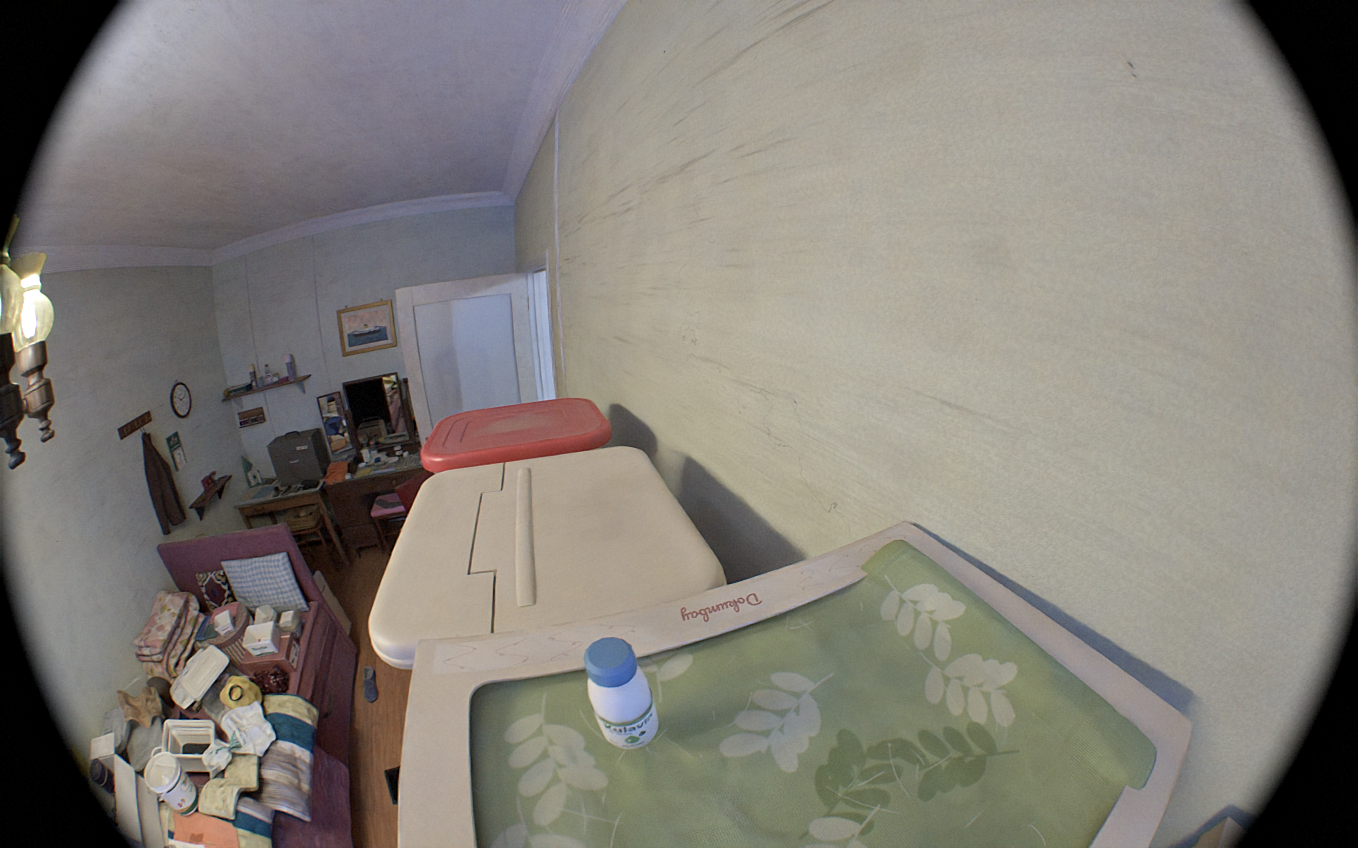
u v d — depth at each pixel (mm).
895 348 296
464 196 2496
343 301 2311
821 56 266
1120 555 138
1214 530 74
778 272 403
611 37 665
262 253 1772
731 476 561
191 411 1334
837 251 328
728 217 458
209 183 667
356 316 2400
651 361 746
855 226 303
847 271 323
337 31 404
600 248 916
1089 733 80
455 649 175
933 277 250
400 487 1913
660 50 502
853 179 289
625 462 563
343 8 338
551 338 1655
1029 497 205
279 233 1783
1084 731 83
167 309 1007
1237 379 61
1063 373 174
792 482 444
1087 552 162
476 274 2825
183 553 889
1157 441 117
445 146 1479
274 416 2179
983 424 235
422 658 164
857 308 323
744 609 220
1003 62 136
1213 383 78
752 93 361
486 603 295
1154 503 118
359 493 2400
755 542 532
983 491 239
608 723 122
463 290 2140
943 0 144
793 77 304
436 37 624
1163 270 97
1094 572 155
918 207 244
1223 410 72
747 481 527
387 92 814
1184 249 80
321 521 2276
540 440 634
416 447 2865
